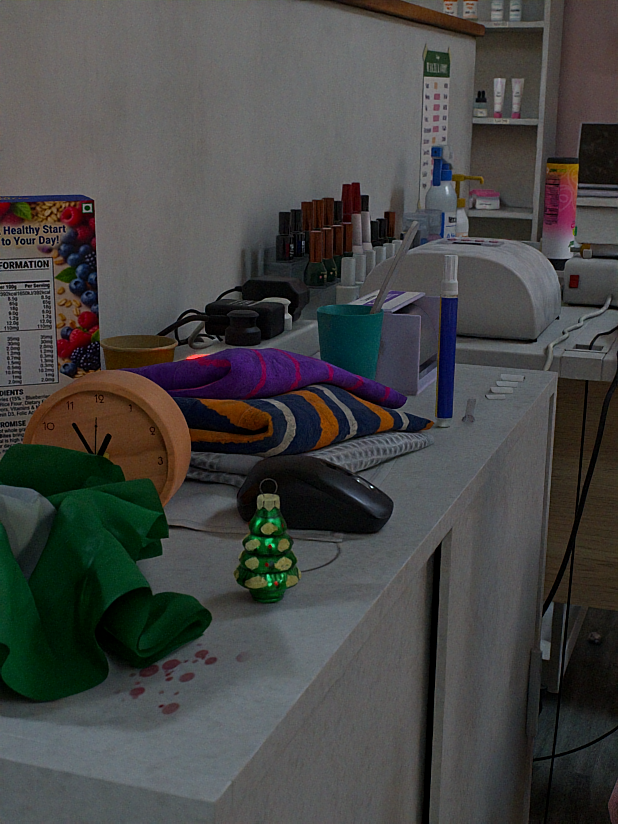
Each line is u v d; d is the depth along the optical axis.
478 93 4.397
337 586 0.728
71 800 0.527
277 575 0.690
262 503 0.690
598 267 1.742
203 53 1.456
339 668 0.653
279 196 1.730
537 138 4.169
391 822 0.895
